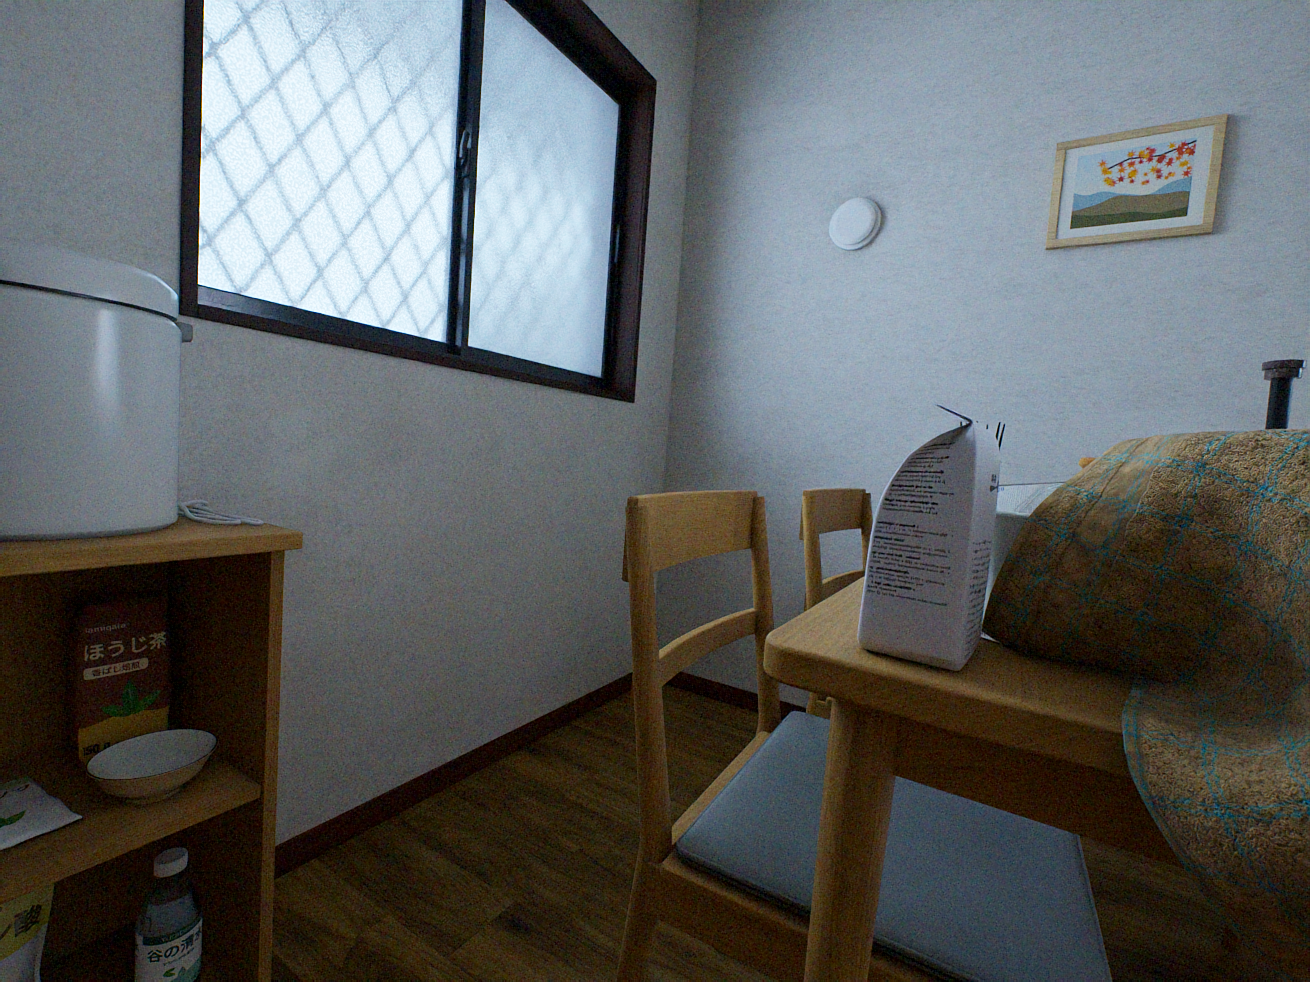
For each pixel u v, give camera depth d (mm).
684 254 2096
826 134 1829
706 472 2066
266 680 751
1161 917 1165
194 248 902
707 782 1529
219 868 829
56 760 783
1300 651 299
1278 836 263
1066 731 334
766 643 441
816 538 1103
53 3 759
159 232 871
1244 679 334
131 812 691
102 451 610
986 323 1613
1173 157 1394
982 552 398
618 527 1937
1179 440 370
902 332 1725
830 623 492
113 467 619
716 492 870
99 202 814
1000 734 351
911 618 397
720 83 2012
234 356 967
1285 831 261
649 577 637
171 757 771
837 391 1825
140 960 734
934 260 1678
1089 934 526
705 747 1713
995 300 1601
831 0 1814
